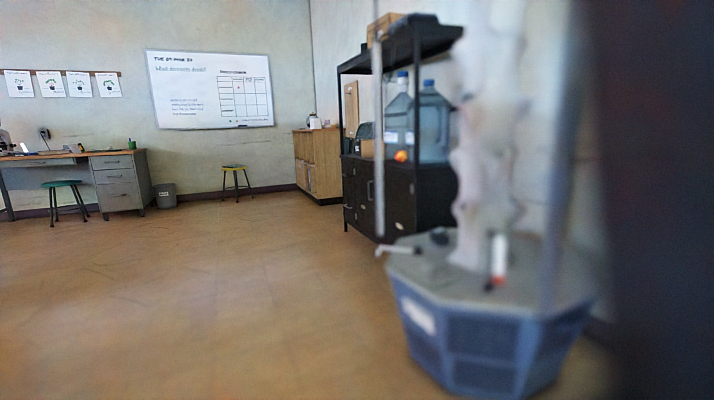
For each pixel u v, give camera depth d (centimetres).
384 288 188.9
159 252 259.5
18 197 380.6
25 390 122.2
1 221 376.3
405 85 214.8
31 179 374.0
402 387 117.2
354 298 179.1
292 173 499.0
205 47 423.7
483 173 110.1
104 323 164.0
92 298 189.8
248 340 146.6
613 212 21.7
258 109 461.5
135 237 299.6
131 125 409.2
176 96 420.5
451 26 163.7
